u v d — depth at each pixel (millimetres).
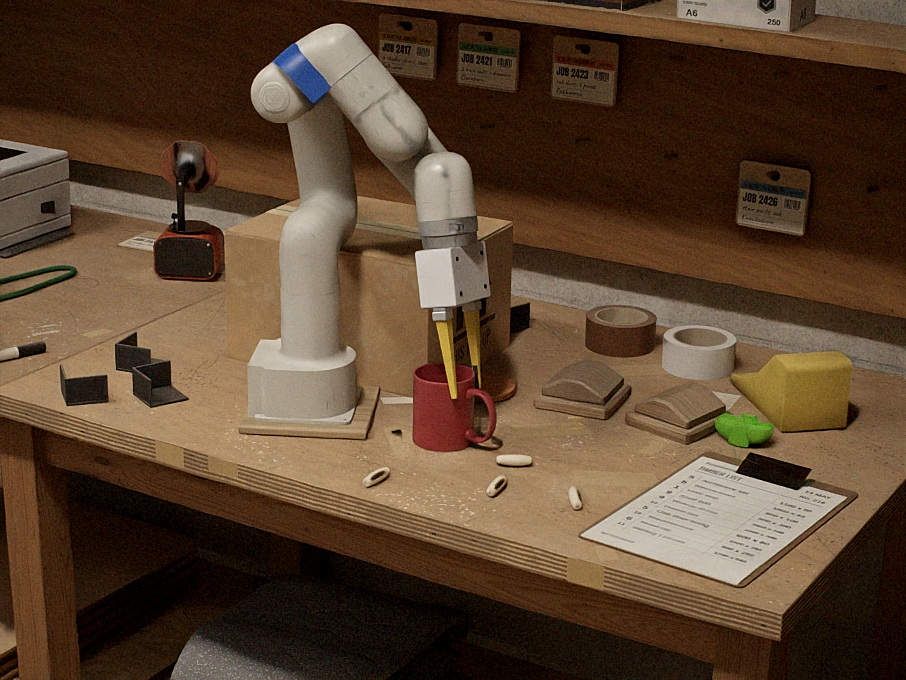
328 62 2317
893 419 2541
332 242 2420
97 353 2737
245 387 2617
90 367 2681
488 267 2680
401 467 2362
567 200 2893
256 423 2460
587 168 2857
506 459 2363
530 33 2843
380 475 2309
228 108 3201
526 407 2564
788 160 2674
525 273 3032
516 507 2253
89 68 3348
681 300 2892
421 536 2239
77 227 3362
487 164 2952
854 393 2634
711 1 2429
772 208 2682
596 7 2533
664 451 2425
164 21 3223
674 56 2693
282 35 3095
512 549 2171
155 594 3356
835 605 2895
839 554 2146
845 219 2652
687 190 2776
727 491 2295
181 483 2529
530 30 2841
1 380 2624
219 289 3033
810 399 2476
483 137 2942
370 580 3400
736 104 2693
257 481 2357
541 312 2951
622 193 2837
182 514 3613
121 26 3279
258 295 2669
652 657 3112
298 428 2446
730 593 2044
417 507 2248
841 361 2474
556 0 2565
